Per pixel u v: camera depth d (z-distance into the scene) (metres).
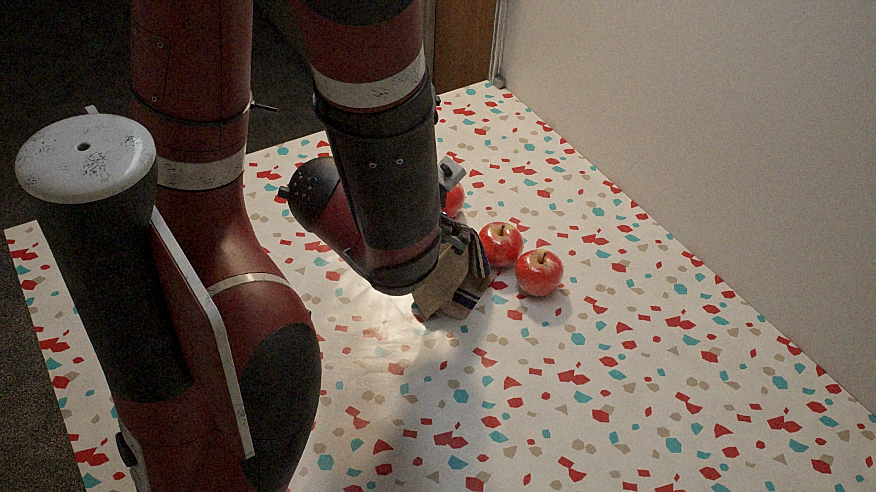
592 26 1.337
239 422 0.538
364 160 0.644
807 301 1.138
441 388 1.108
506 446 1.047
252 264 0.744
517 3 1.501
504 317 1.203
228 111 0.706
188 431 0.654
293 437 0.693
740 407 1.106
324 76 0.587
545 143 1.511
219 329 0.469
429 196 0.715
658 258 1.306
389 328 1.179
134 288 0.529
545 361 1.148
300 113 2.777
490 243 1.233
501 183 1.423
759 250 1.184
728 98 1.135
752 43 1.066
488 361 1.144
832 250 1.070
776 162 1.100
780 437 1.074
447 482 1.007
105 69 2.918
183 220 0.750
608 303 1.232
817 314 1.131
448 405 1.088
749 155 1.138
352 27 0.537
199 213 0.753
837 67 0.969
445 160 1.050
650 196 1.359
